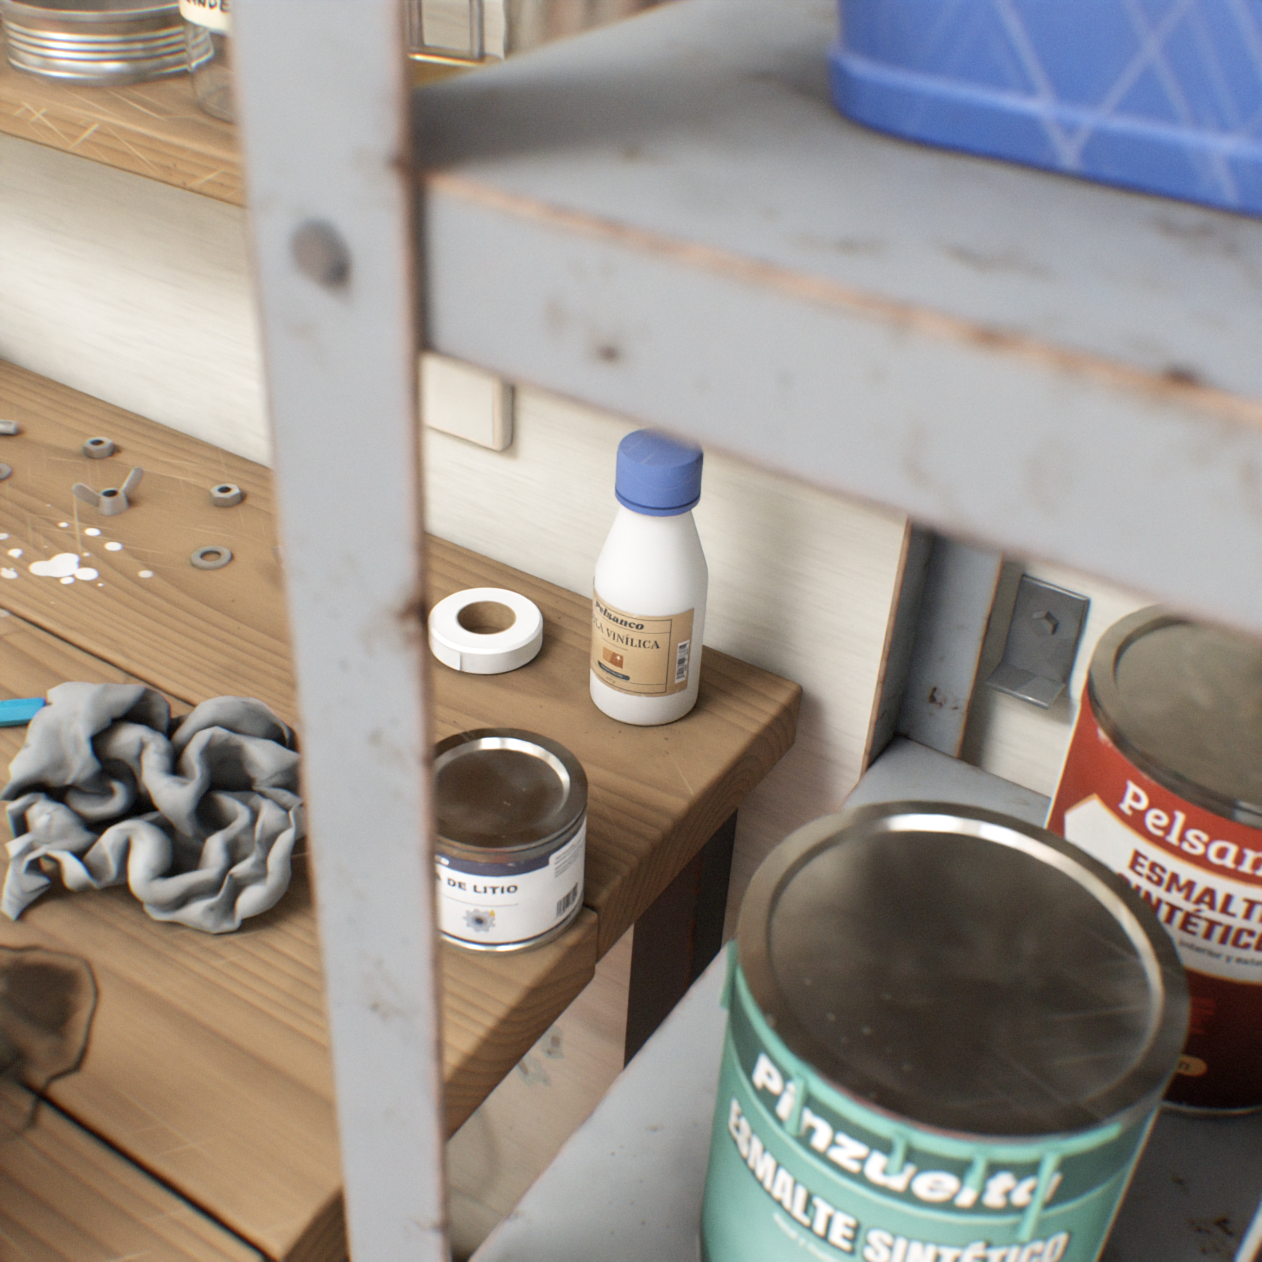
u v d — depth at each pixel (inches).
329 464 9.54
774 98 9.70
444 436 29.79
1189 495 6.67
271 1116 18.98
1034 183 8.58
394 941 11.81
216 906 21.21
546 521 29.35
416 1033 12.29
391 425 9.06
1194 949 18.15
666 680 25.11
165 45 24.47
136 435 33.10
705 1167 18.69
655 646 24.64
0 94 24.00
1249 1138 19.45
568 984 22.05
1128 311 7.12
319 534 9.93
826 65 10.42
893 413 7.30
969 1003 14.39
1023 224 8.02
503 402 28.00
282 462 9.79
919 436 7.28
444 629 26.79
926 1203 13.67
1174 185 8.33
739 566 27.22
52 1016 20.04
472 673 26.69
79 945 21.11
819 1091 13.56
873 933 15.07
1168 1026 14.13
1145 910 15.35
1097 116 8.36
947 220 8.01
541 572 30.10
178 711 25.41
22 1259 17.25
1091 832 18.71
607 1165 18.64
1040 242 7.81
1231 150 8.06
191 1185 18.14
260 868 21.46
